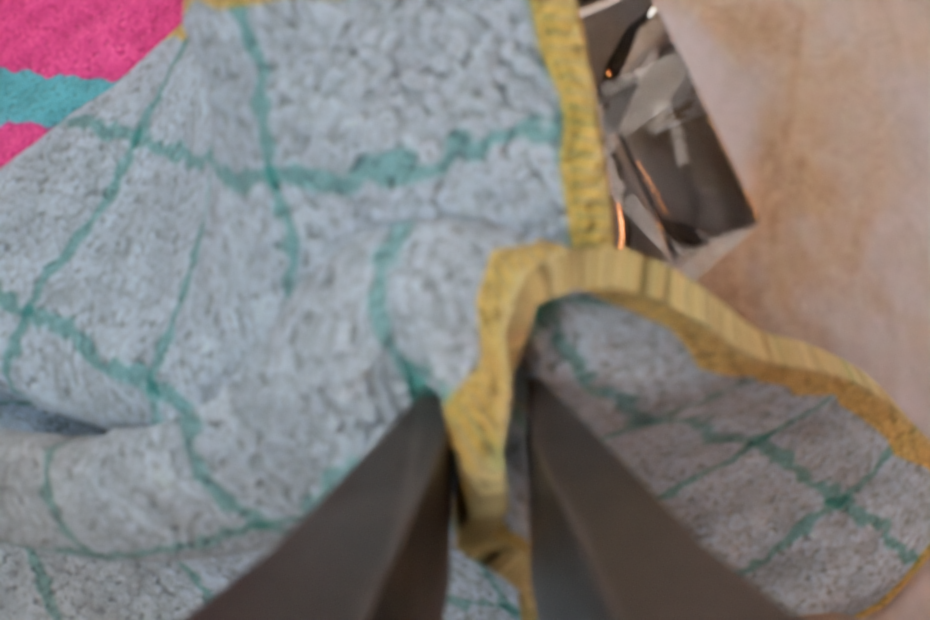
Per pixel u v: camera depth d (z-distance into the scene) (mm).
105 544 149
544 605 111
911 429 193
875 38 241
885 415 186
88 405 169
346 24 120
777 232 236
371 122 123
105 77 230
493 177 122
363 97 122
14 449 157
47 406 179
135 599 220
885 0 242
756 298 234
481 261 111
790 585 207
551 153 120
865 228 236
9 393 197
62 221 184
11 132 229
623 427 149
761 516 195
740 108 239
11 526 158
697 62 240
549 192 121
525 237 114
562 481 101
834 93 239
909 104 239
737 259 235
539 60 118
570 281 111
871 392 176
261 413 124
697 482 181
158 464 134
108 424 169
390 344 116
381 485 101
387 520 95
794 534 200
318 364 117
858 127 238
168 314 160
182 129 176
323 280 120
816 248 235
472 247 112
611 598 83
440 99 121
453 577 189
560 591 101
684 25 241
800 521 198
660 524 94
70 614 220
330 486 126
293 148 127
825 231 236
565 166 120
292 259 131
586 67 117
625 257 114
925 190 237
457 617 200
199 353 151
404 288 114
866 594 212
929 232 235
